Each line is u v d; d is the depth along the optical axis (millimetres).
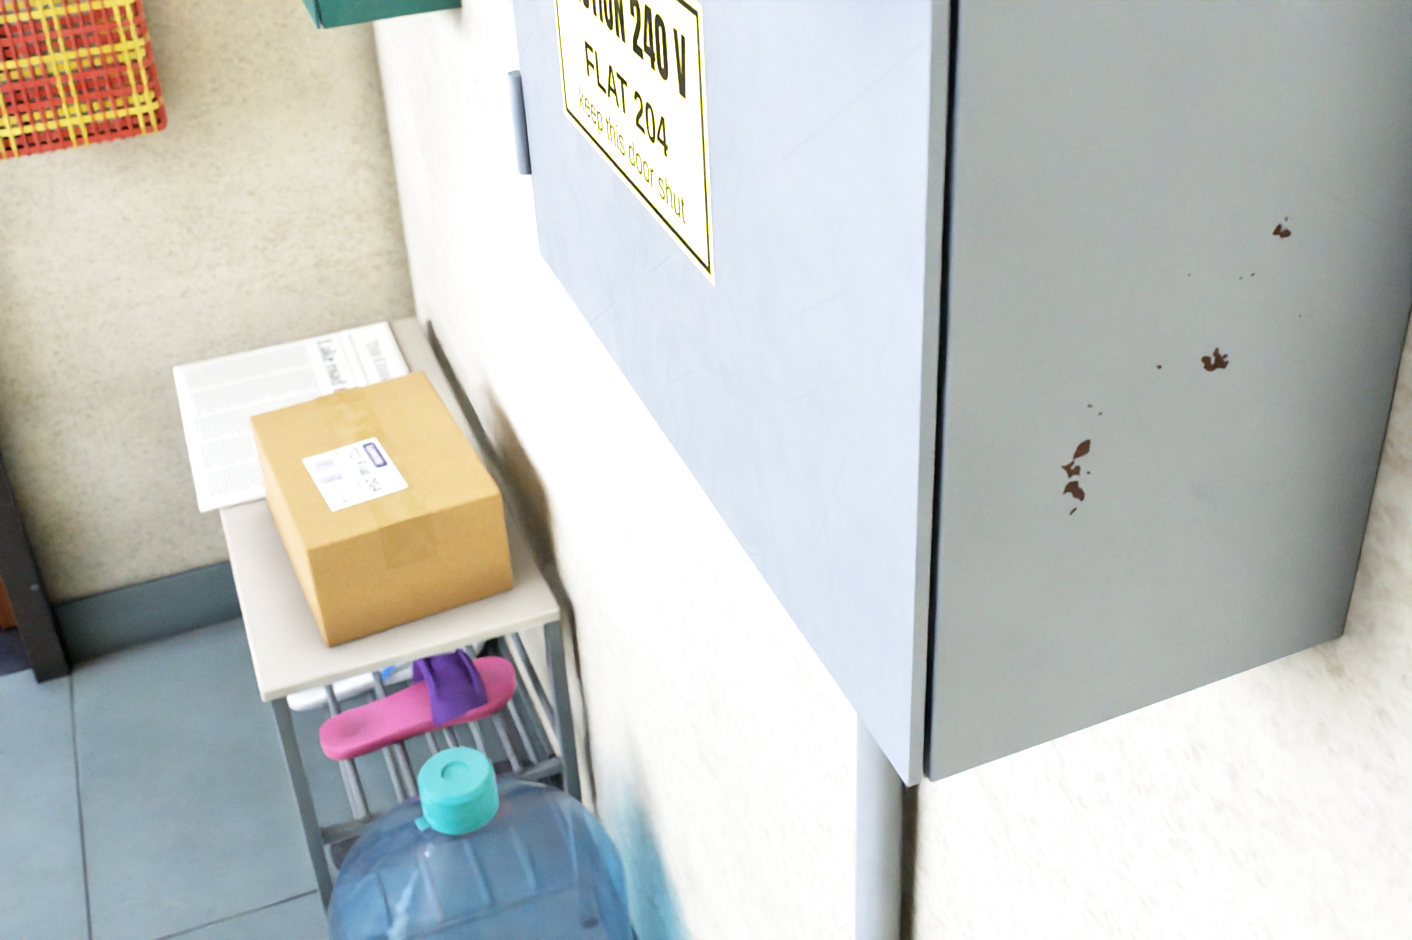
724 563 1028
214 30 1890
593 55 527
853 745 870
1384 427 413
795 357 412
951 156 320
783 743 994
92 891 1838
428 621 1530
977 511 367
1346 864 471
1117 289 352
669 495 1120
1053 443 367
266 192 2008
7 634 2249
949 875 778
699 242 465
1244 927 533
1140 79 328
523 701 1969
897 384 355
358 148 2029
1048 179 330
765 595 960
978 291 337
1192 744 539
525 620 1531
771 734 1014
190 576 2207
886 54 323
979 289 337
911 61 314
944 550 369
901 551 374
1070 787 633
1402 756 436
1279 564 422
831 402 396
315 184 2029
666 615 1208
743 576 994
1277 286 372
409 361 1963
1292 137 352
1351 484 418
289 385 1914
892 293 347
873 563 393
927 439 352
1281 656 442
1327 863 480
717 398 484
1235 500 402
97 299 1984
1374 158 366
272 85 1948
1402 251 384
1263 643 436
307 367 1950
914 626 378
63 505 2093
